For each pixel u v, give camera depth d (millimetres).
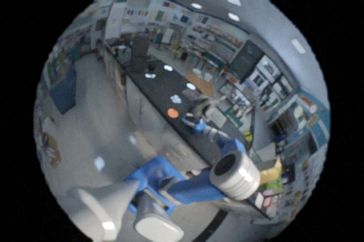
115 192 75
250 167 131
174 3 2497
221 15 2897
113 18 849
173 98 818
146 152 1410
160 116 775
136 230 90
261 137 3344
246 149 844
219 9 2109
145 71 904
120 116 1538
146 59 1082
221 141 353
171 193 256
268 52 2853
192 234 735
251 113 4158
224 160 184
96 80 1675
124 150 1272
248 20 1625
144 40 865
